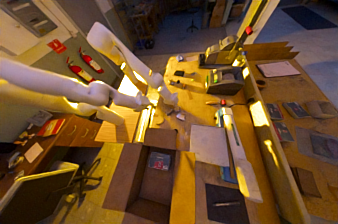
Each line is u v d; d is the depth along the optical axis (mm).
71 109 422
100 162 1484
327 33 2070
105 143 1639
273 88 784
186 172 385
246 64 738
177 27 3673
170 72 1009
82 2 1618
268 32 2468
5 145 957
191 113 714
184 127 667
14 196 640
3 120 1008
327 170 490
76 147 1700
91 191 1299
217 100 732
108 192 410
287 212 370
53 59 1335
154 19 3319
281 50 1126
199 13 4028
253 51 1191
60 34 1383
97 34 349
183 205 340
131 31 2960
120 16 2469
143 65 449
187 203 334
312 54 1846
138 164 481
